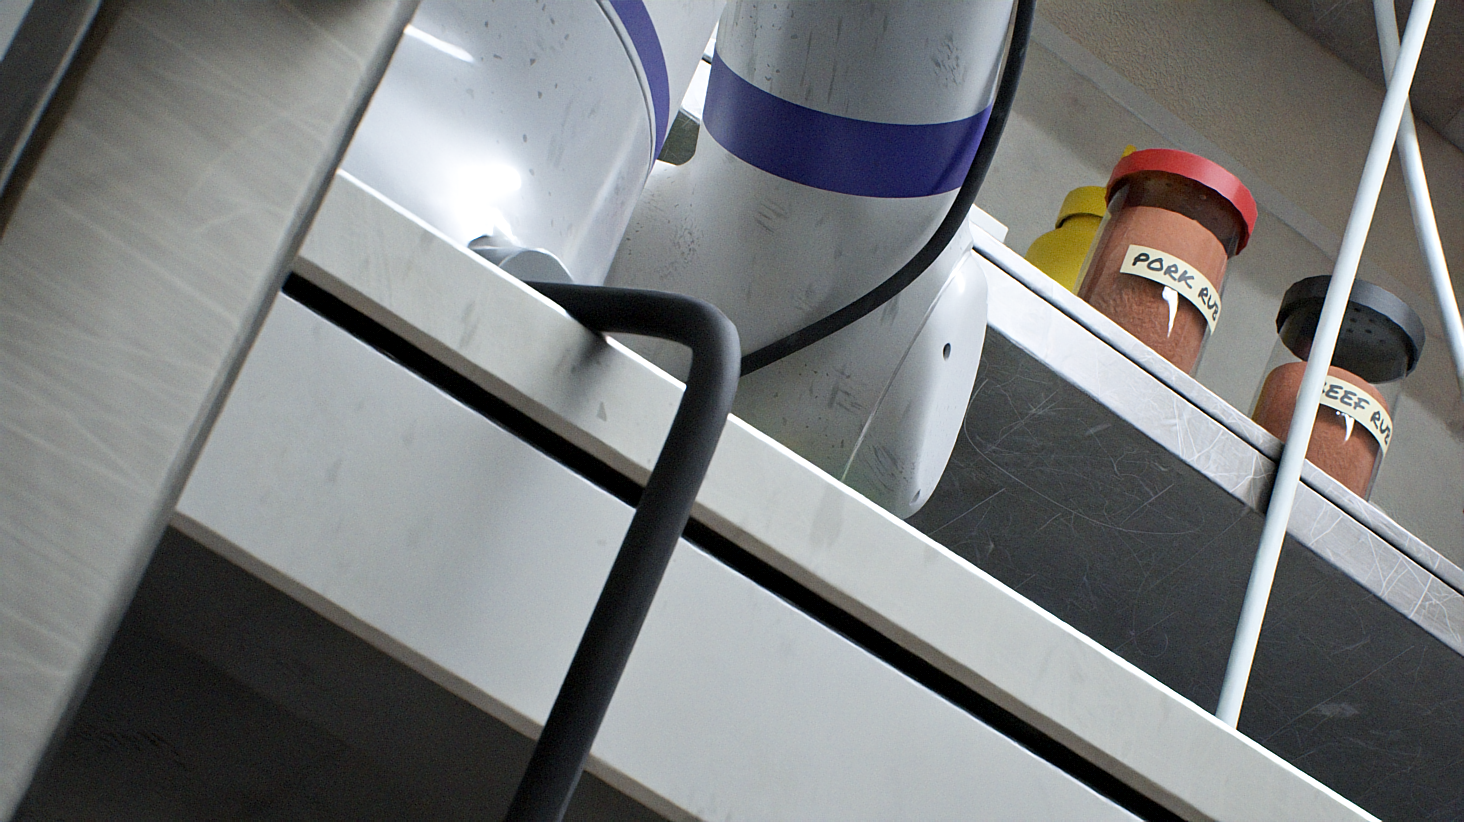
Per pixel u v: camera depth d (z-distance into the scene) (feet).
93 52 1.031
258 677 1.748
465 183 2.059
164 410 1.016
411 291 1.714
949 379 4.647
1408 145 6.579
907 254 4.544
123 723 2.209
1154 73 7.204
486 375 1.722
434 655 1.681
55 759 2.296
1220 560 6.277
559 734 1.570
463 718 1.706
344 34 1.070
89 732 2.240
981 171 4.528
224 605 1.695
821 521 1.783
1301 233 7.286
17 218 1.007
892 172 4.480
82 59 1.030
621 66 2.216
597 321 1.752
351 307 1.705
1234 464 5.922
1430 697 6.412
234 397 1.668
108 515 1.001
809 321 4.554
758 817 1.735
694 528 1.767
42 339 1.003
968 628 1.805
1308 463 5.998
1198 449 5.893
